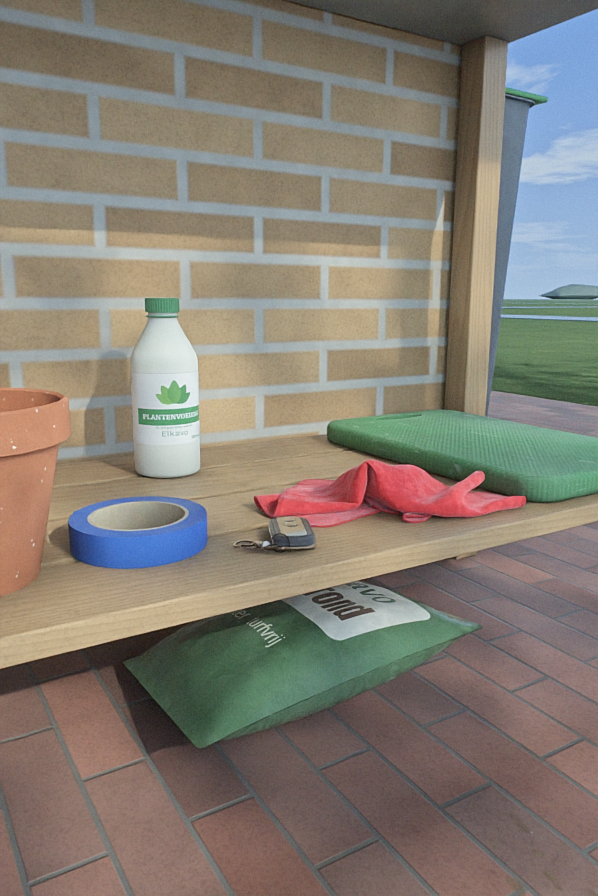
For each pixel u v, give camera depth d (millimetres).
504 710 773
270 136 956
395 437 902
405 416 1077
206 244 937
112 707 774
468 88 1079
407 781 659
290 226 997
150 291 909
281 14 932
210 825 602
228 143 927
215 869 556
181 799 633
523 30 1023
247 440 1025
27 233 821
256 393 1018
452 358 1171
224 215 943
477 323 1138
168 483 781
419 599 1057
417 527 637
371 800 634
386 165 1062
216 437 998
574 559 1223
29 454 467
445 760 689
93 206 853
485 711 771
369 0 923
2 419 439
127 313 899
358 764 682
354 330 1088
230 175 937
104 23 822
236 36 906
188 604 488
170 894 533
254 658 699
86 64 820
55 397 531
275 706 660
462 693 806
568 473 722
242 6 903
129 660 837
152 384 774
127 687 814
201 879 547
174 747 706
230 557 560
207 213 930
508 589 1095
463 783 657
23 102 794
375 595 809
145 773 667
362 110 1023
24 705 777
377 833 595
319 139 996
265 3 918
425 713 767
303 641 710
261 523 645
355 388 1109
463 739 722
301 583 536
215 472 831
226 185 936
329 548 582
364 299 1087
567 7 941
